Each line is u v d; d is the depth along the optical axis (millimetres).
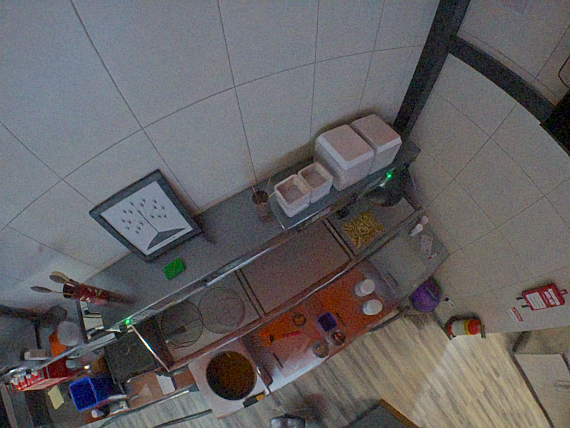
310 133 1023
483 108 882
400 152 1199
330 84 829
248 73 612
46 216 499
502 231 1078
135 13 312
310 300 1457
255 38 526
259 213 993
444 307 1933
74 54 290
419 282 1491
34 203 441
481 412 1504
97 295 728
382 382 1844
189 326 1156
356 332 1345
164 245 902
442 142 1240
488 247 1223
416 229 1567
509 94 674
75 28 252
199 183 872
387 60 865
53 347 665
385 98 1110
